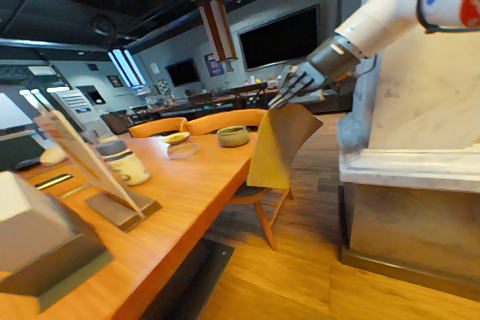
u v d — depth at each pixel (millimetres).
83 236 182
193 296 693
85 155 218
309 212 994
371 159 407
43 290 175
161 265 191
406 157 378
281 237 875
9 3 2779
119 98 5663
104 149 321
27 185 186
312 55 289
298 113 443
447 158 348
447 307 533
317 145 1837
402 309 548
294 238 856
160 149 618
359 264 656
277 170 502
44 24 3565
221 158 431
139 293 170
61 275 183
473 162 332
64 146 256
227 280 730
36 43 3183
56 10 3193
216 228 1014
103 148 320
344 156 486
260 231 934
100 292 169
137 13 3617
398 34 232
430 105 321
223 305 649
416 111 335
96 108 5112
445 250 490
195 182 341
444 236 464
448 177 337
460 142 337
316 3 2986
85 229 207
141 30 4606
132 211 254
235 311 625
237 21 3613
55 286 182
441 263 525
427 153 363
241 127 518
